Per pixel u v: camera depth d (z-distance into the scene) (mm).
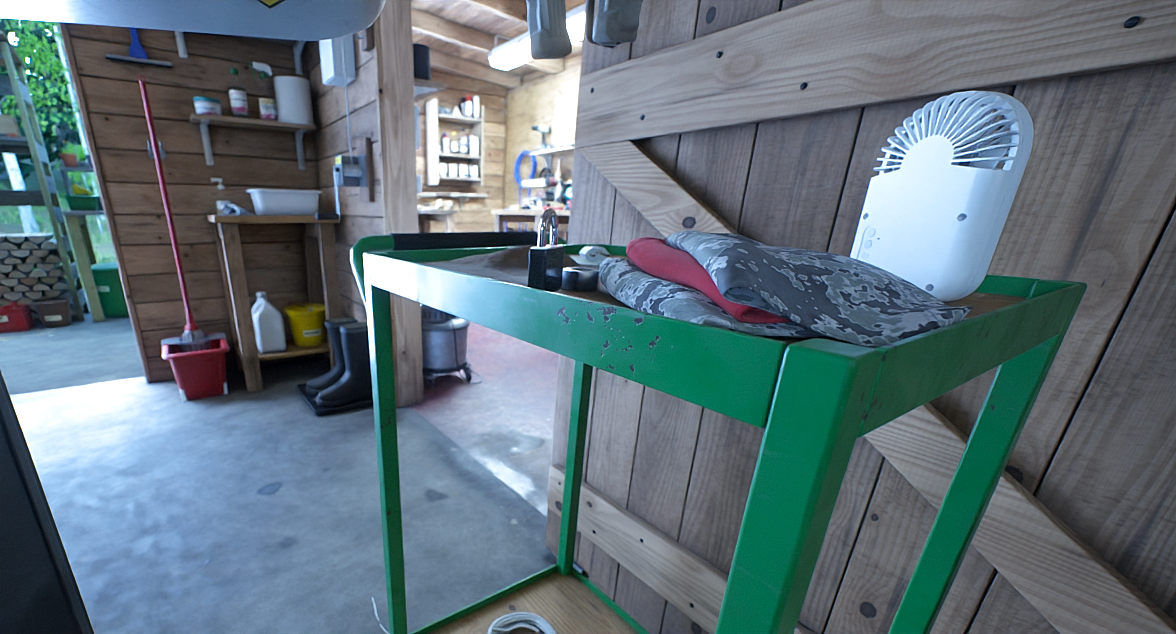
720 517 805
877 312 243
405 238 669
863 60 527
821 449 178
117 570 1200
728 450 771
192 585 1153
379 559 1244
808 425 180
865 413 185
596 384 1003
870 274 268
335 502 1486
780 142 630
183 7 259
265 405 2222
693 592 853
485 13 3558
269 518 1407
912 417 547
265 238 2577
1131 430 430
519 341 3357
